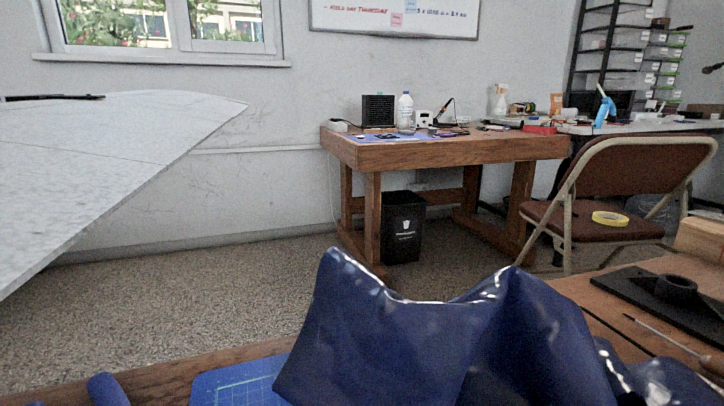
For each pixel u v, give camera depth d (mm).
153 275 1779
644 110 2394
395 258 1884
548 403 216
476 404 233
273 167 2091
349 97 2118
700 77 2558
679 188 1171
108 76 1706
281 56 1999
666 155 1068
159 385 254
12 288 89
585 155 1032
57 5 1649
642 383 233
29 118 242
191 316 1462
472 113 2428
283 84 1975
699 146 1055
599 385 196
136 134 256
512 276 248
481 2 2197
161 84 1786
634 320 314
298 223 2246
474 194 2294
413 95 2248
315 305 257
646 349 279
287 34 1908
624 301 359
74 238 115
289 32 1909
